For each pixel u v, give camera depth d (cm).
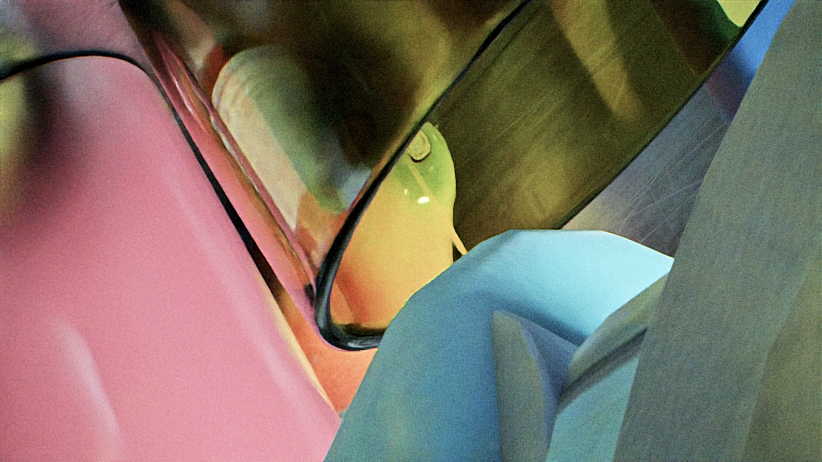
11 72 25.8
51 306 24.7
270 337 27.0
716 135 40.3
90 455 24.4
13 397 24.4
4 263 24.7
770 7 22.5
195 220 26.9
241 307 26.7
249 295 27.2
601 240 5.3
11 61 25.5
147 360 25.0
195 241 26.6
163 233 26.1
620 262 5.2
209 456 24.9
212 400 25.3
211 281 26.4
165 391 24.9
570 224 41.6
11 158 25.2
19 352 24.5
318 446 26.5
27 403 24.4
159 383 24.9
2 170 25.1
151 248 25.8
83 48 26.8
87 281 25.0
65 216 25.2
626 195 41.1
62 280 24.9
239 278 27.2
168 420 24.8
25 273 24.8
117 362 24.8
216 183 35.1
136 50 28.1
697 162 40.5
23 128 25.4
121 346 24.9
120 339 24.9
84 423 24.4
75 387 24.5
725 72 22.9
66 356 24.6
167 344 25.2
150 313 25.3
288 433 26.0
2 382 24.5
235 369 25.9
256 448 25.4
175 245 26.2
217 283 26.5
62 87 26.1
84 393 24.5
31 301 24.7
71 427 24.4
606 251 5.2
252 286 27.5
